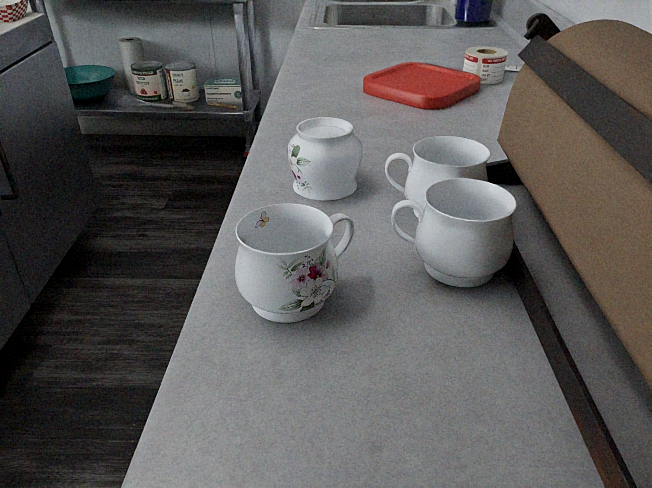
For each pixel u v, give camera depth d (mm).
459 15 1634
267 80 3106
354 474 385
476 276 542
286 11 2903
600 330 511
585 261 453
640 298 375
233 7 2491
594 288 436
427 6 1898
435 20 1904
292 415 428
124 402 1594
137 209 2541
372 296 552
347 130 721
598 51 548
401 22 1926
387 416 427
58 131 1965
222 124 3246
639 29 590
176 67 2821
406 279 576
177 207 2558
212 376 461
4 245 1617
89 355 1753
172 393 446
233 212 694
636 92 459
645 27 897
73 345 1791
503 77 1182
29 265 1752
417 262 602
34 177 1793
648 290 367
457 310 534
